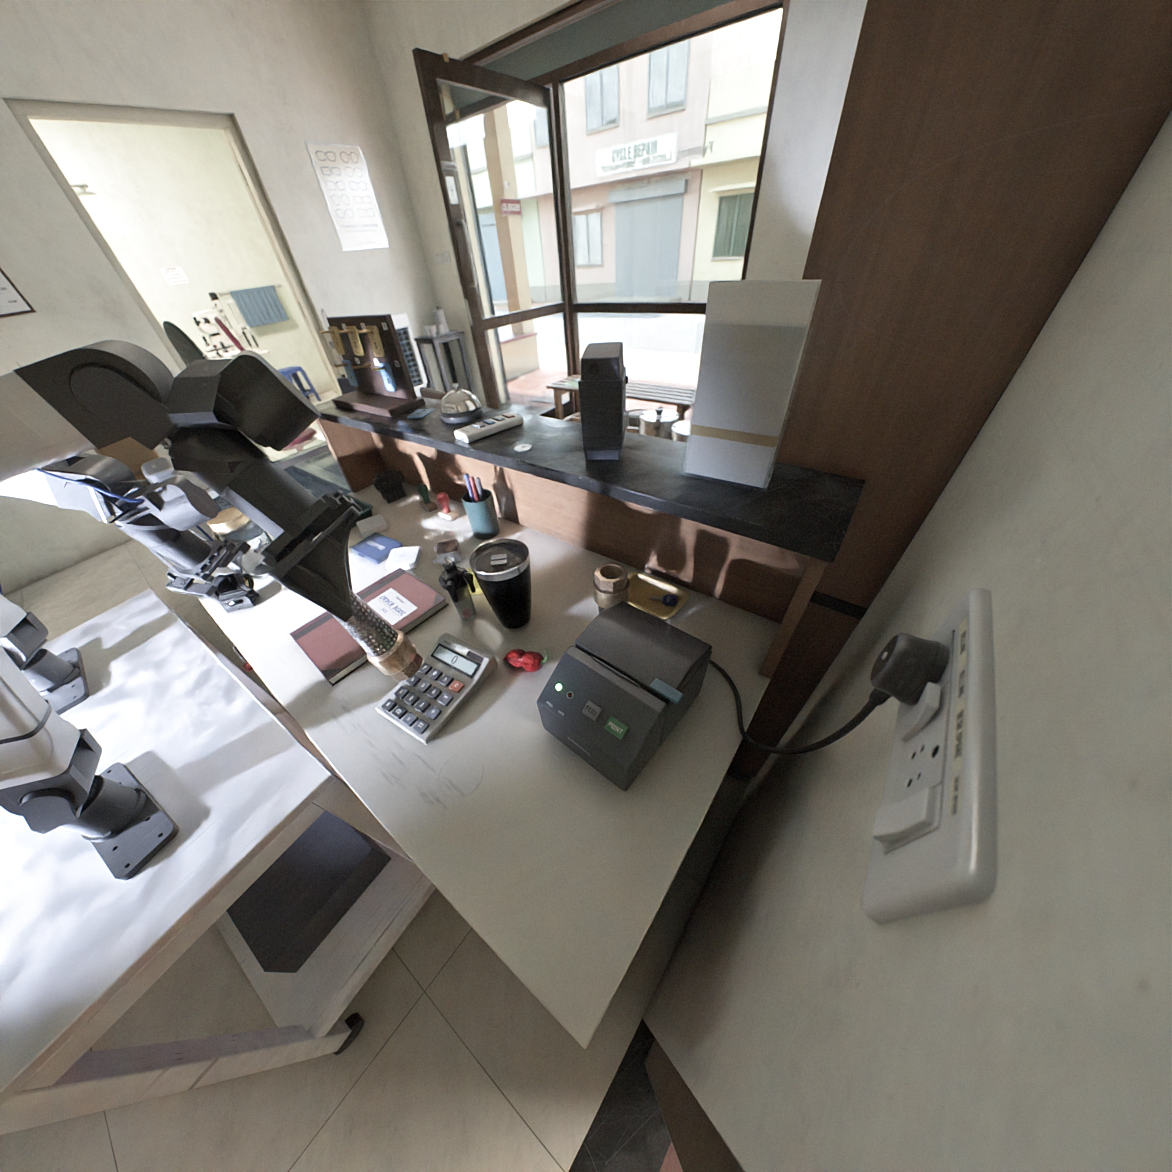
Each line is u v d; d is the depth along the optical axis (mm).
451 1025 818
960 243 330
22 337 1948
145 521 533
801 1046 188
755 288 340
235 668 1053
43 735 364
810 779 454
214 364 303
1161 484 129
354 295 3139
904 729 225
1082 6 229
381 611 684
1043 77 255
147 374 261
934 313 367
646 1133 688
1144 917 79
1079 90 249
